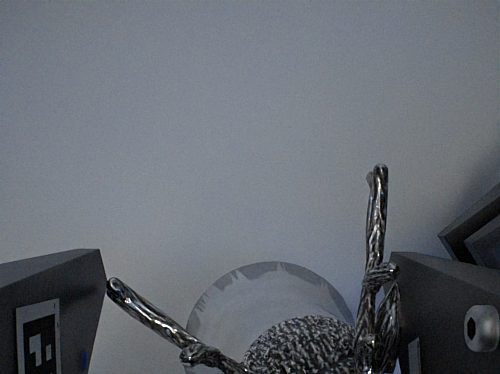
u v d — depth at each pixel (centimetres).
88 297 11.2
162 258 27.6
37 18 27.7
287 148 28.4
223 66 28.4
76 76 27.7
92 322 11.5
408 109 29.1
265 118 28.4
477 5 30.0
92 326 11.5
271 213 28.2
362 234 28.5
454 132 29.3
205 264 27.7
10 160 27.2
